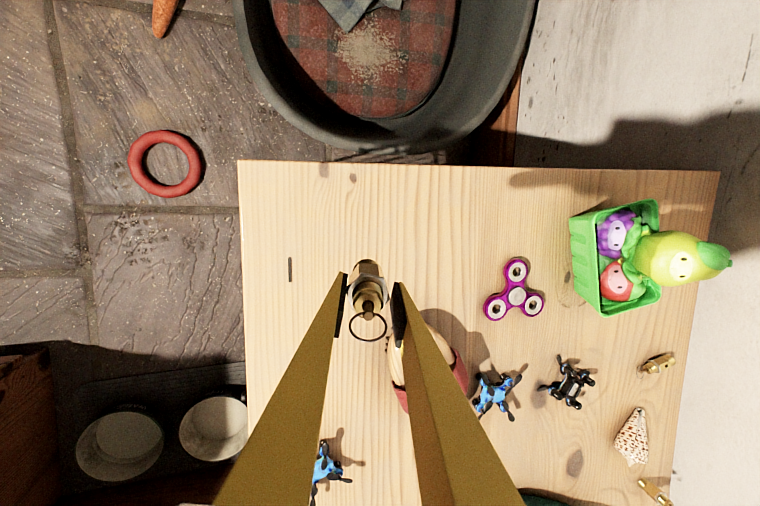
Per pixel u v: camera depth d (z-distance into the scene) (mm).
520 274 413
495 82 789
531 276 428
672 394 511
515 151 890
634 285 391
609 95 638
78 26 806
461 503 60
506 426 456
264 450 62
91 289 896
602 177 428
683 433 540
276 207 349
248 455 61
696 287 489
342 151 974
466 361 427
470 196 393
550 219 421
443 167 381
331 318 110
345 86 866
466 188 391
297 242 359
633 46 598
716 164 491
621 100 617
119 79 837
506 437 459
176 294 937
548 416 469
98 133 844
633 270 391
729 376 485
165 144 877
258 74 683
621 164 617
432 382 90
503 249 414
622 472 513
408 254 388
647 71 576
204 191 913
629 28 605
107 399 938
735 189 472
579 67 700
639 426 486
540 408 464
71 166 846
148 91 853
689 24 523
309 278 368
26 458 830
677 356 502
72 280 881
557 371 460
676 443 550
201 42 861
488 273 414
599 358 472
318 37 835
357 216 368
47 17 796
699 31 512
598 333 465
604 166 649
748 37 464
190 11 848
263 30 867
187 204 910
